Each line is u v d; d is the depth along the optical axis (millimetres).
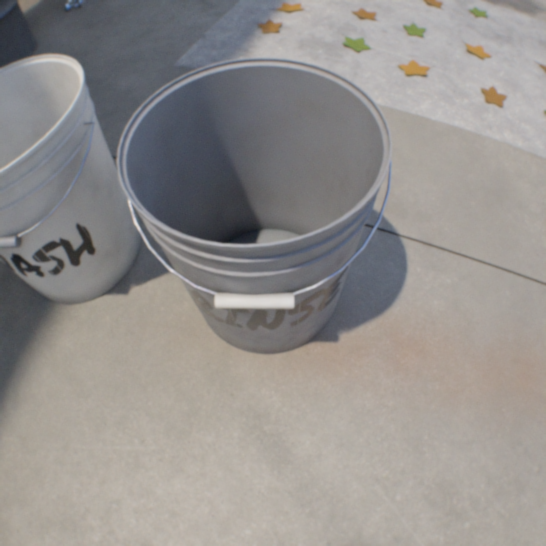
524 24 1283
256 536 542
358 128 486
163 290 742
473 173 869
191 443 610
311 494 571
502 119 968
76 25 1316
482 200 831
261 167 654
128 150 426
